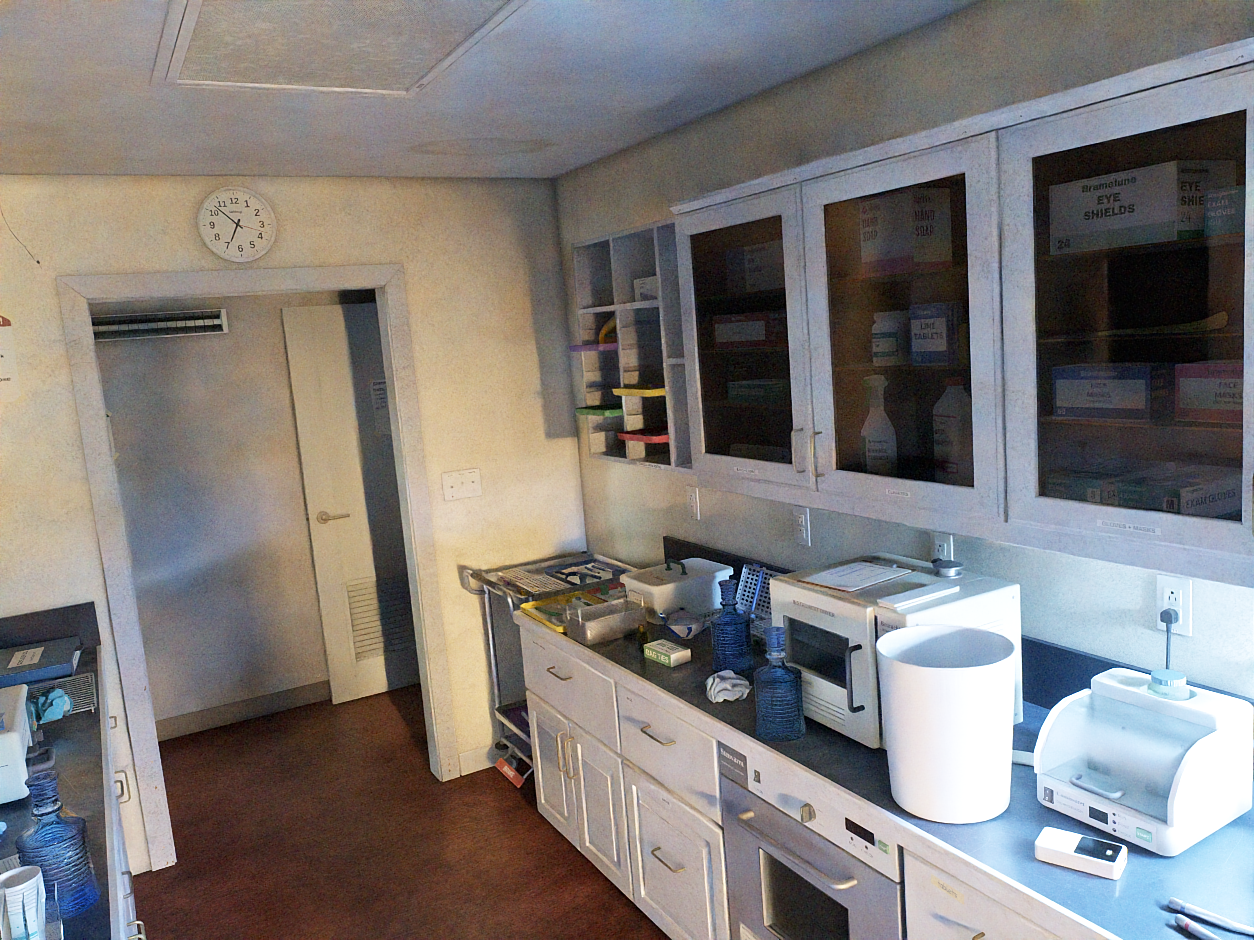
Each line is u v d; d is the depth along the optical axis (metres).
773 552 3.059
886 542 2.608
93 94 2.276
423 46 2.118
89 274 3.229
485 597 3.911
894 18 2.182
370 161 3.352
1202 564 1.551
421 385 3.824
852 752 2.063
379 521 4.980
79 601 3.297
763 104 2.798
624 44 2.216
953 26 2.187
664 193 3.317
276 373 4.799
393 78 2.351
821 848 1.999
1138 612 1.991
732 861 2.317
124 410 4.481
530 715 3.370
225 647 4.789
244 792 4.044
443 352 3.857
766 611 3.103
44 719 2.533
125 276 3.267
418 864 3.374
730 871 2.332
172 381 4.570
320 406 4.784
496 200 3.913
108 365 4.433
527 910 3.052
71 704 2.589
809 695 2.203
